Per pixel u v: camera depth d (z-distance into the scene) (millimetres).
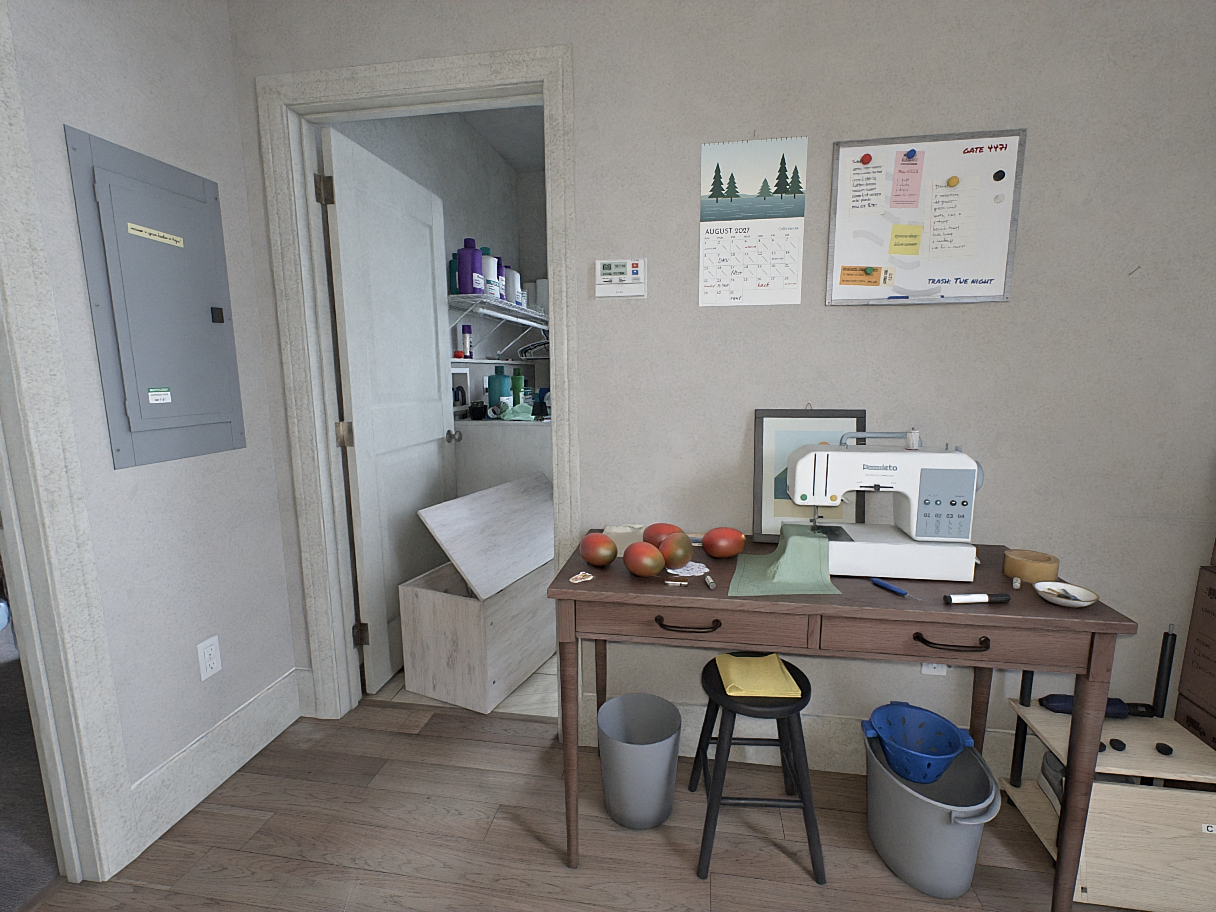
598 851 1443
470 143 3407
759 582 1278
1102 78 1353
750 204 1520
